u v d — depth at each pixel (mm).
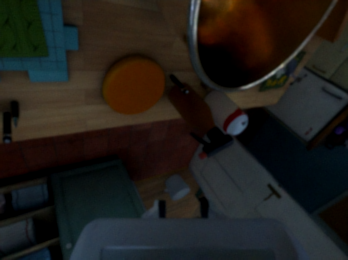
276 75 747
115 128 1711
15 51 304
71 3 310
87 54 373
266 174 1891
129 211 1533
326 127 1810
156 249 170
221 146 437
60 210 1398
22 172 1557
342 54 1550
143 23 384
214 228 190
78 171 1651
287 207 1763
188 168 3022
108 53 391
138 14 368
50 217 1501
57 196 1461
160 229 189
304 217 1654
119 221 200
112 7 340
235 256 163
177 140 2330
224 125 574
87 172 1675
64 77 371
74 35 331
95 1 323
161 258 162
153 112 570
